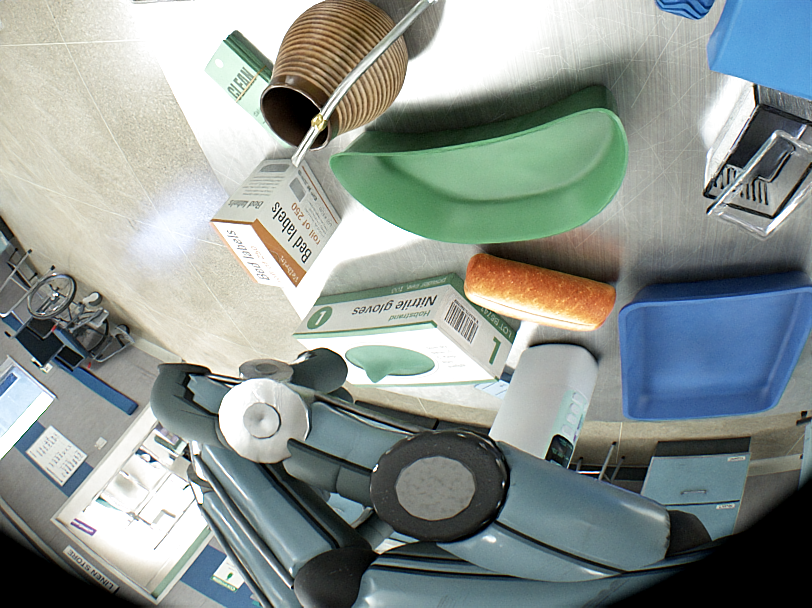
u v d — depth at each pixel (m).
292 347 2.918
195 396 0.094
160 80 2.171
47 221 3.894
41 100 2.819
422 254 0.580
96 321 3.917
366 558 0.063
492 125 0.451
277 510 0.078
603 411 0.611
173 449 3.858
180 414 0.090
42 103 2.831
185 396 0.093
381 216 0.509
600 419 0.625
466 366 0.537
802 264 0.388
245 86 0.548
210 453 0.097
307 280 0.706
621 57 0.390
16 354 4.306
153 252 3.073
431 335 0.529
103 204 3.074
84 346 4.389
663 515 0.057
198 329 3.464
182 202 2.570
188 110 0.634
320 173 0.584
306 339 0.651
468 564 0.057
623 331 0.468
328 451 0.081
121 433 3.391
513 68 0.433
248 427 0.086
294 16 0.500
